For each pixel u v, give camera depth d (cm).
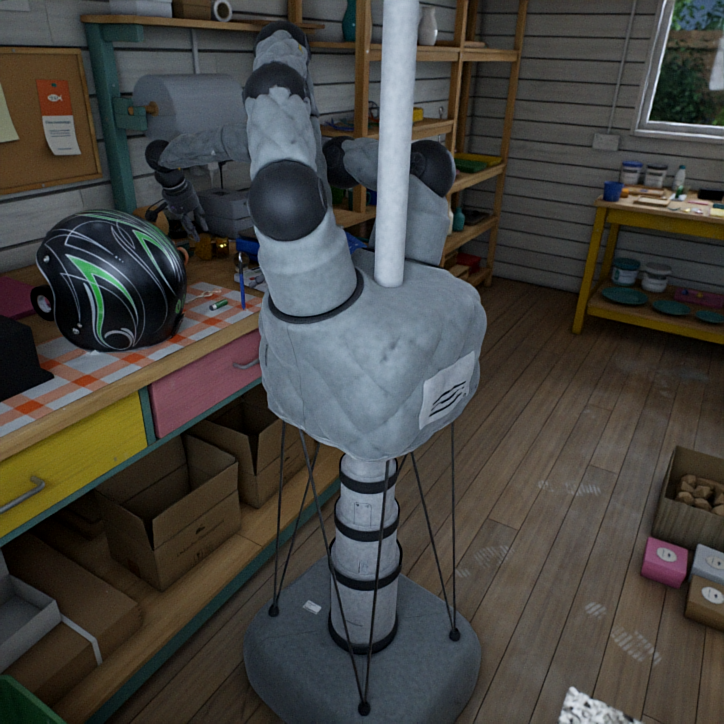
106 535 165.8
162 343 125.9
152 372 116.8
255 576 185.9
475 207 428.3
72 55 160.7
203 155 138.3
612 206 315.9
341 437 101.5
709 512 205.3
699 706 153.1
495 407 278.7
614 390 296.4
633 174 354.2
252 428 224.2
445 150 111.0
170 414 127.9
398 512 135.2
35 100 155.5
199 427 185.4
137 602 156.7
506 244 426.9
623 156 366.8
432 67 338.2
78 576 153.2
